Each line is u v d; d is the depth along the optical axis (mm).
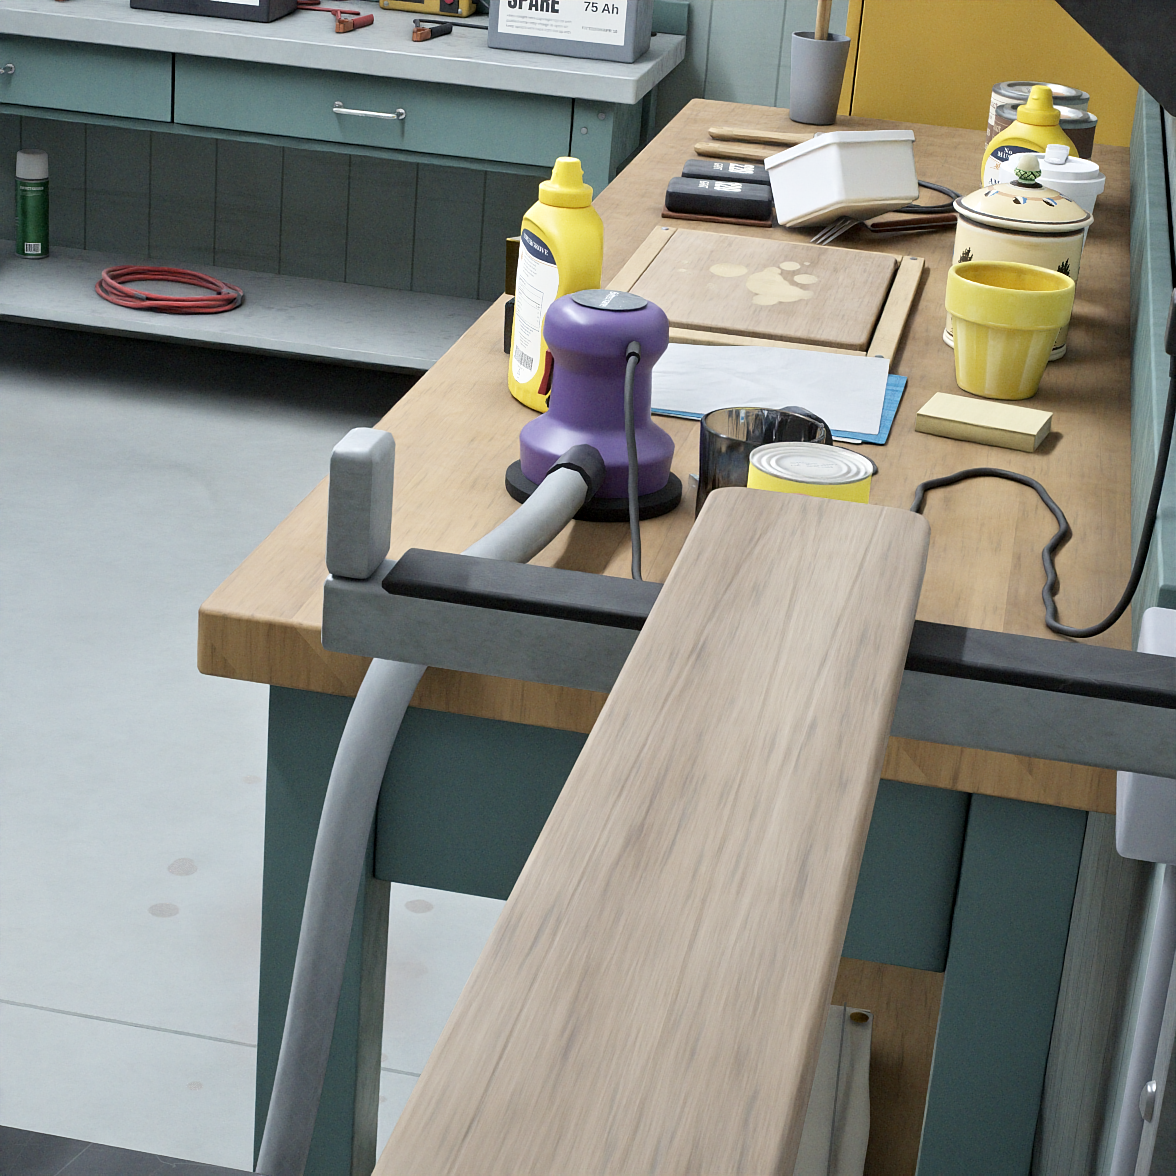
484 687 1510
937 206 2741
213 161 4946
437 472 1799
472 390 1992
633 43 4308
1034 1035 1560
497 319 2194
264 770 3293
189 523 4129
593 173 4301
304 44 4288
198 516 4163
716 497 837
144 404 4700
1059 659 780
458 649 806
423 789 1604
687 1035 519
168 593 3839
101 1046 2649
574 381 1727
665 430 1933
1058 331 2073
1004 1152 1592
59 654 3593
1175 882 1165
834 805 625
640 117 4624
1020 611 1630
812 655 715
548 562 1648
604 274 2371
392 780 1606
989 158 2423
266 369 4968
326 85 4341
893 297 2331
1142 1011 1194
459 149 4333
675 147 2961
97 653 3606
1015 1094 1577
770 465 1552
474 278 4921
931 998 2475
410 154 4369
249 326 4589
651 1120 488
